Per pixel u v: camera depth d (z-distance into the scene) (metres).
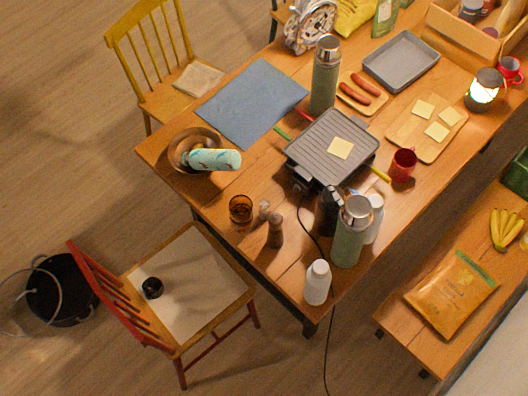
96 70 3.094
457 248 2.028
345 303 2.431
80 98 2.998
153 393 2.255
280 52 2.143
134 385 2.270
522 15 2.207
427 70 2.093
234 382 2.273
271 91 2.044
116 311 1.550
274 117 1.987
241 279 2.005
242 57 3.128
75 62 3.125
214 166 1.754
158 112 2.376
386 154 1.912
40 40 3.212
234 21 3.266
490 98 1.924
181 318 1.937
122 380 2.280
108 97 2.999
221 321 1.938
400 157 1.857
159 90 2.434
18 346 2.351
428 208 2.653
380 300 2.436
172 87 2.441
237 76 2.081
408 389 2.253
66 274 2.503
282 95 2.035
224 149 1.755
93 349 2.343
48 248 2.571
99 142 2.857
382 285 2.469
